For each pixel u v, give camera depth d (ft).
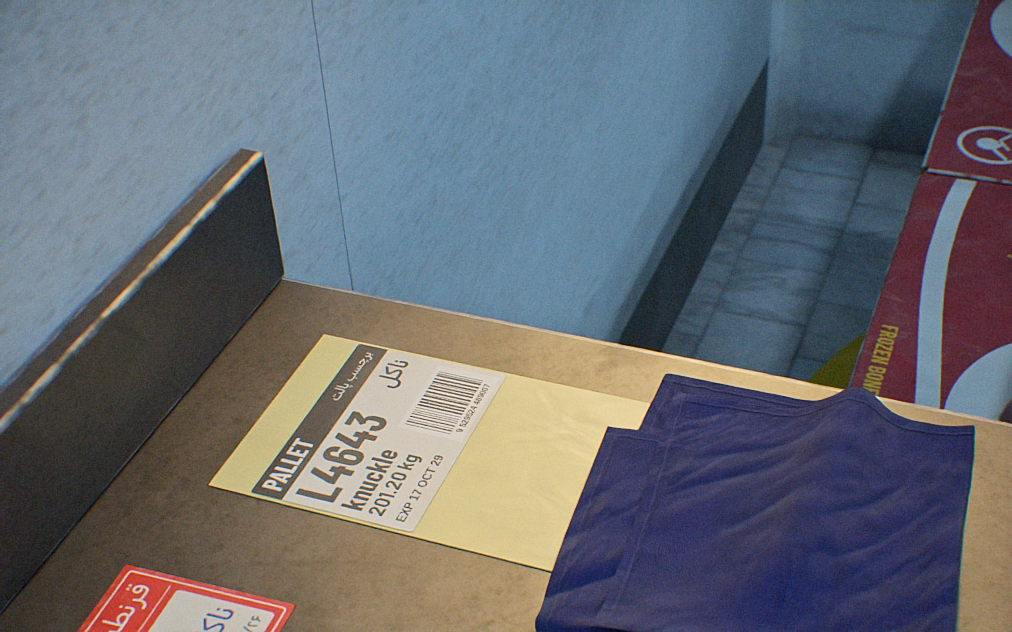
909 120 8.884
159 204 3.036
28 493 2.676
